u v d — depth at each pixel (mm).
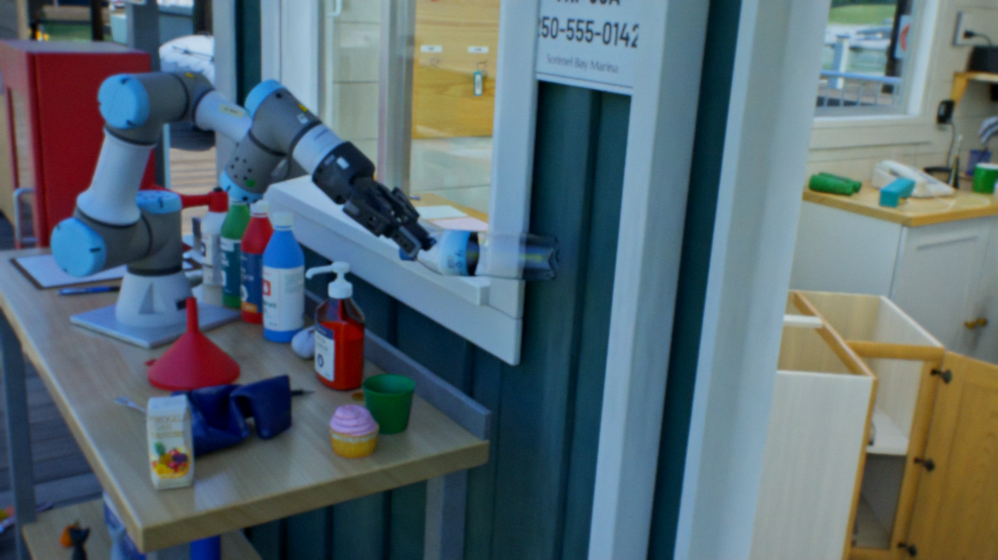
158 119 1383
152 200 1540
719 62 1033
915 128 3681
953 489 2508
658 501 1192
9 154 2265
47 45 2124
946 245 3190
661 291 1082
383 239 1616
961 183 3644
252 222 1616
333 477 1151
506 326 1366
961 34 3670
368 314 1801
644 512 1166
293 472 1156
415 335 1660
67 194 2061
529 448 1412
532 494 1418
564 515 1354
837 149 3464
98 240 1426
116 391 1352
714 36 1035
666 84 1005
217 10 2186
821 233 3283
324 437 1251
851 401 2255
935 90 3690
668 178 1042
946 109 3720
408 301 1598
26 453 2064
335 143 1254
